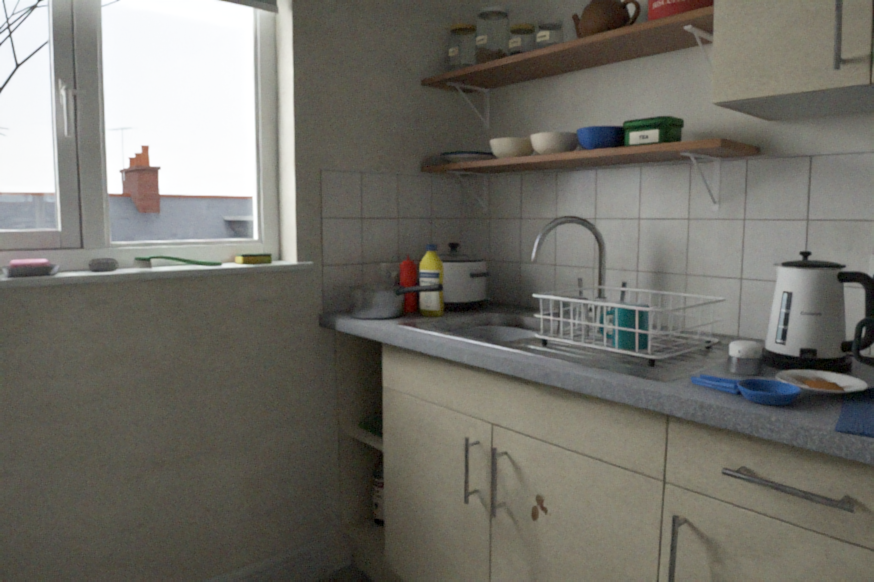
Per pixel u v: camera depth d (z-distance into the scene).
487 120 2.210
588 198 1.912
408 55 2.136
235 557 1.867
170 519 1.726
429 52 2.196
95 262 1.555
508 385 1.425
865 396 1.032
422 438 1.685
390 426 1.796
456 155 2.045
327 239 1.984
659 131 1.528
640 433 1.170
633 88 1.770
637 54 1.709
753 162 1.527
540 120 2.037
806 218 1.443
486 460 1.499
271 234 1.979
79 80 1.577
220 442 1.808
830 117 1.389
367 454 2.136
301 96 1.884
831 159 1.391
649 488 1.163
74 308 1.522
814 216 1.429
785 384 1.055
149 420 1.667
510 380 1.419
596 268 1.911
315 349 1.995
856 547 0.895
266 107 1.928
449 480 1.611
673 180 1.694
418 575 1.747
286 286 1.908
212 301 1.757
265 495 1.919
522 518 1.421
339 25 1.947
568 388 1.244
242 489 1.866
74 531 1.559
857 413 0.946
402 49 2.117
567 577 1.331
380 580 2.021
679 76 1.661
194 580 1.786
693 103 1.638
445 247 2.320
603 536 1.251
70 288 1.512
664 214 1.723
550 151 1.800
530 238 2.102
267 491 1.922
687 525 1.107
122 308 1.598
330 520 2.089
